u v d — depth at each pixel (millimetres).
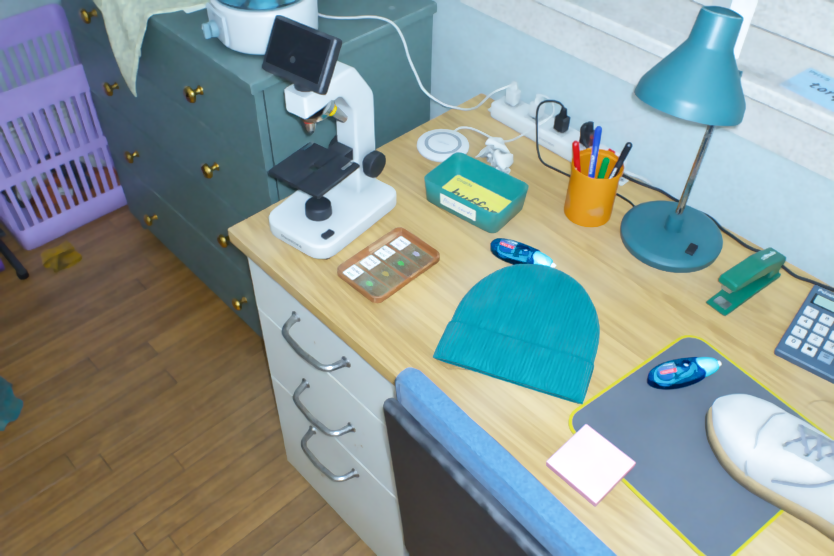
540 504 750
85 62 1925
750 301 1152
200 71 1450
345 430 1327
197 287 2187
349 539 1667
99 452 1811
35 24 2304
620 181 1345
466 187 1321
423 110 1681
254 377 1967
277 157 1451
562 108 1366
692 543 883
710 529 895
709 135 1132
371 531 1553
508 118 1446
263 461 1798
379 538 1536
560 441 980
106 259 2263
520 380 1033
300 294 1161
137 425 1864
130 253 2281
